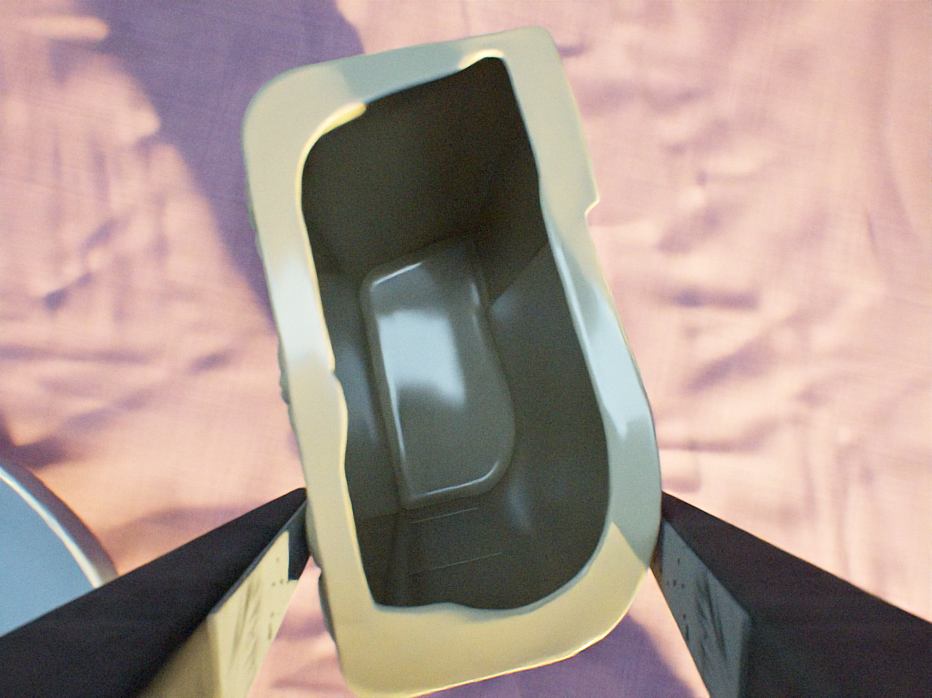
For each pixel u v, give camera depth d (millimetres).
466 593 169
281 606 123
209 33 326
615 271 329
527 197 188
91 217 315
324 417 127
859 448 329
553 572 165
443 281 317
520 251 215
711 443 325
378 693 123
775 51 345
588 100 336
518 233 212
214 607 96
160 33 325
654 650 315
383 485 226
